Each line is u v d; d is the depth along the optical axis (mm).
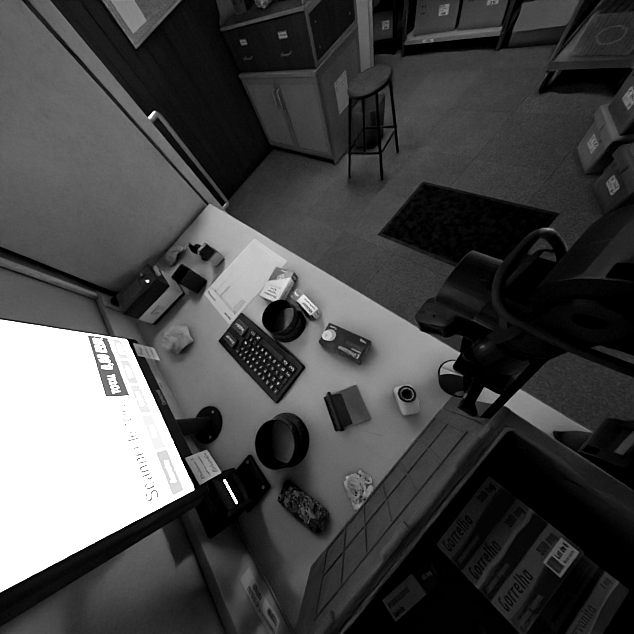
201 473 332
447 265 1406
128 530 229
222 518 370
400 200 1713
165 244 1006
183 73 1792
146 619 301
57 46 564
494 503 266
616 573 287
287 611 400
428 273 1433
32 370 302
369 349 509
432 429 342
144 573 336
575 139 1386
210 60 1855
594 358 129
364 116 1736
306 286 638
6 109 565
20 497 201
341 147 2057
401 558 225
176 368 715
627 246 108
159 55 1655
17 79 553
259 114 2276
